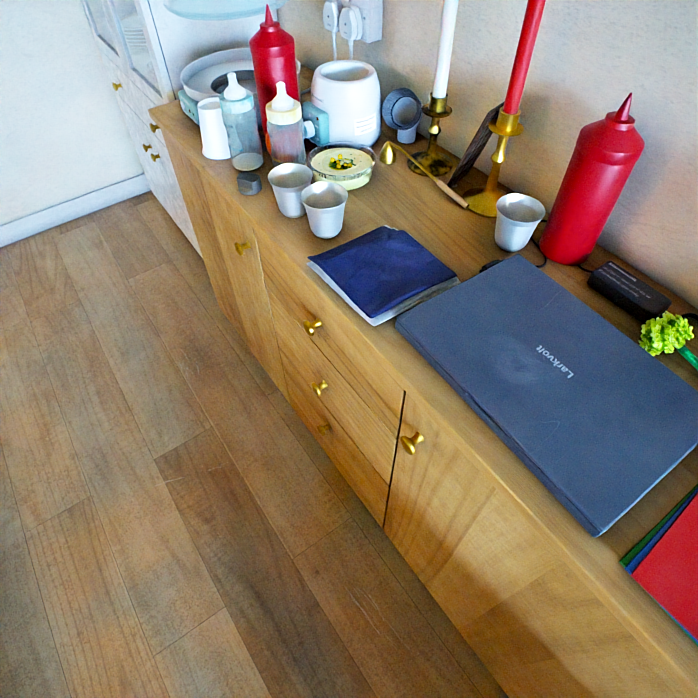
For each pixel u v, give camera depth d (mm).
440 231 745
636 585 420
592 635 498
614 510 438
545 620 581
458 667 1031
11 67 1607
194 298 1766
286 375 1176
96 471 1333
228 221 946
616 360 549
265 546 1203
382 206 788
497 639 778
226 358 1587
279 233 745
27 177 1874
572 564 442
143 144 1592
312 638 1071
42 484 1307
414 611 1105
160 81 1134
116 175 2092
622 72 580
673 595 403
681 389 523
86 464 1346
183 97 940
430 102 773
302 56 1175
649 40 536
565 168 717
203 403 1476
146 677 1020
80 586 1139
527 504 470
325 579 1152
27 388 1514
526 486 482
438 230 747
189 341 1635
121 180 2120
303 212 761
